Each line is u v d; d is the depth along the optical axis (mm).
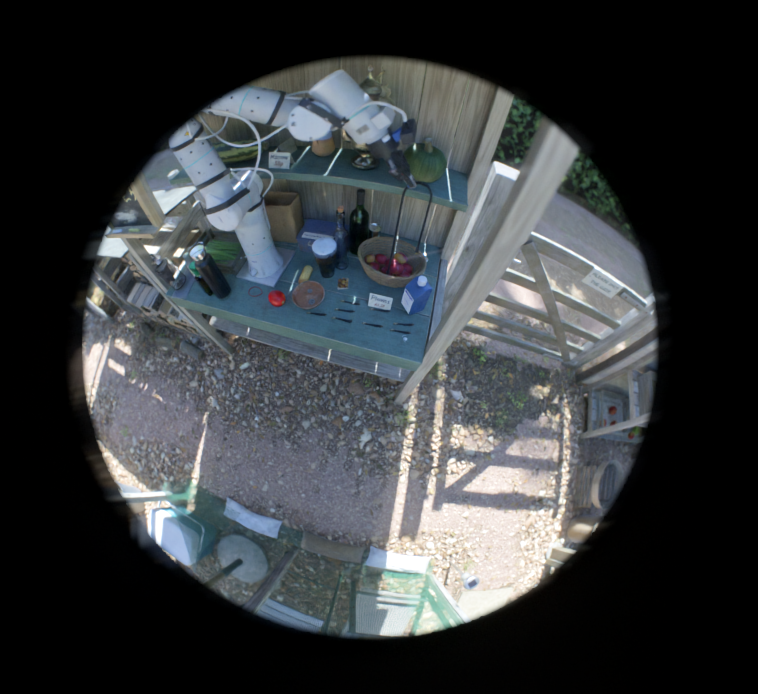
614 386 1570
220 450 1492
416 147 616
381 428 1635
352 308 972
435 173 646
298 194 929
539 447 1592
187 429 1518
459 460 1575
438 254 1104
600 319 1176
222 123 676
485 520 1394
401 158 541
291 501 1409
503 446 1598
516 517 1391
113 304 1769
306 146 785
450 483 1501
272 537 1311
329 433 1593
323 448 1558
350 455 1554
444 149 695
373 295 941
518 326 1548
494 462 1555
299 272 1027
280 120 467
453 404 1722
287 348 1410
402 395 1442
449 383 1779
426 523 1392
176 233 1047
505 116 475
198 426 1523
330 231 1020
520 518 1376
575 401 1745
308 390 1712
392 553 1275
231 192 603
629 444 1541
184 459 1443
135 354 1706
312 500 1423
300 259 1054
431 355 882
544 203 294
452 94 498
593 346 1406
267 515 1355
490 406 1708
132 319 1823
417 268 1024
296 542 1289
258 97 386
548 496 1439
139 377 1629
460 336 1901
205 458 1453
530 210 316
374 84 449
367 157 687
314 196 1024
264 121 456
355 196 984
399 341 930
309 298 975
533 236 932
